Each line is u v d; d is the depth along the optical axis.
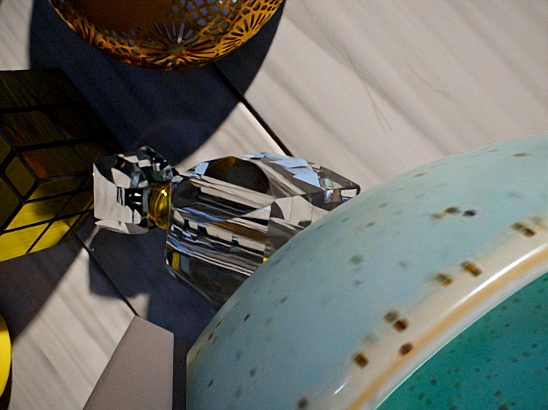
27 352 0.421
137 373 0.082
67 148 0.338
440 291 0.071
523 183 0.081
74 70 0.373
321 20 0.310
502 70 0.282
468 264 0.073
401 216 0.085
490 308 0.072
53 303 0.406
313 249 0.092
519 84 0.280
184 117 0.348
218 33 0.290
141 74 0.355
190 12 0.283
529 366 0.158
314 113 0.319
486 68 0.284
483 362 0.156
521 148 0.092
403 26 0.296
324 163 0.320
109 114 0.368
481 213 0.078
